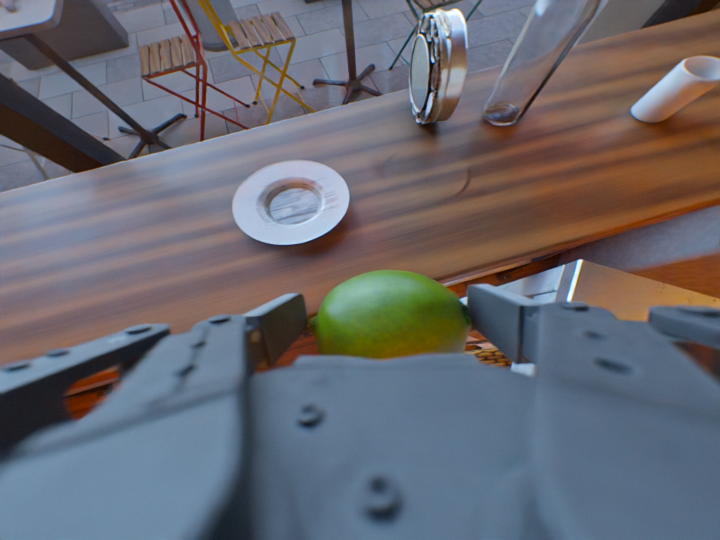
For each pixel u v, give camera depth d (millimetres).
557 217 216
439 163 244
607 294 169
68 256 233
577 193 223
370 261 213
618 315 164
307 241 223
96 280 223
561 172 232
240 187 229
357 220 227
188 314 207
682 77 207
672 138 237
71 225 245
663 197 217
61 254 234
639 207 215
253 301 207
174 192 251
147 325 58
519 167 236
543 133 248
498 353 388
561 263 1171
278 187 234
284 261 218
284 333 83
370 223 226
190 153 268
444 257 210
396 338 73
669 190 219
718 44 276
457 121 261
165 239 233
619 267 846
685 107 249
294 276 212
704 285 744
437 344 75
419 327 74
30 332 210
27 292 223
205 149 269
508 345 67
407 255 213
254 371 65
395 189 236
